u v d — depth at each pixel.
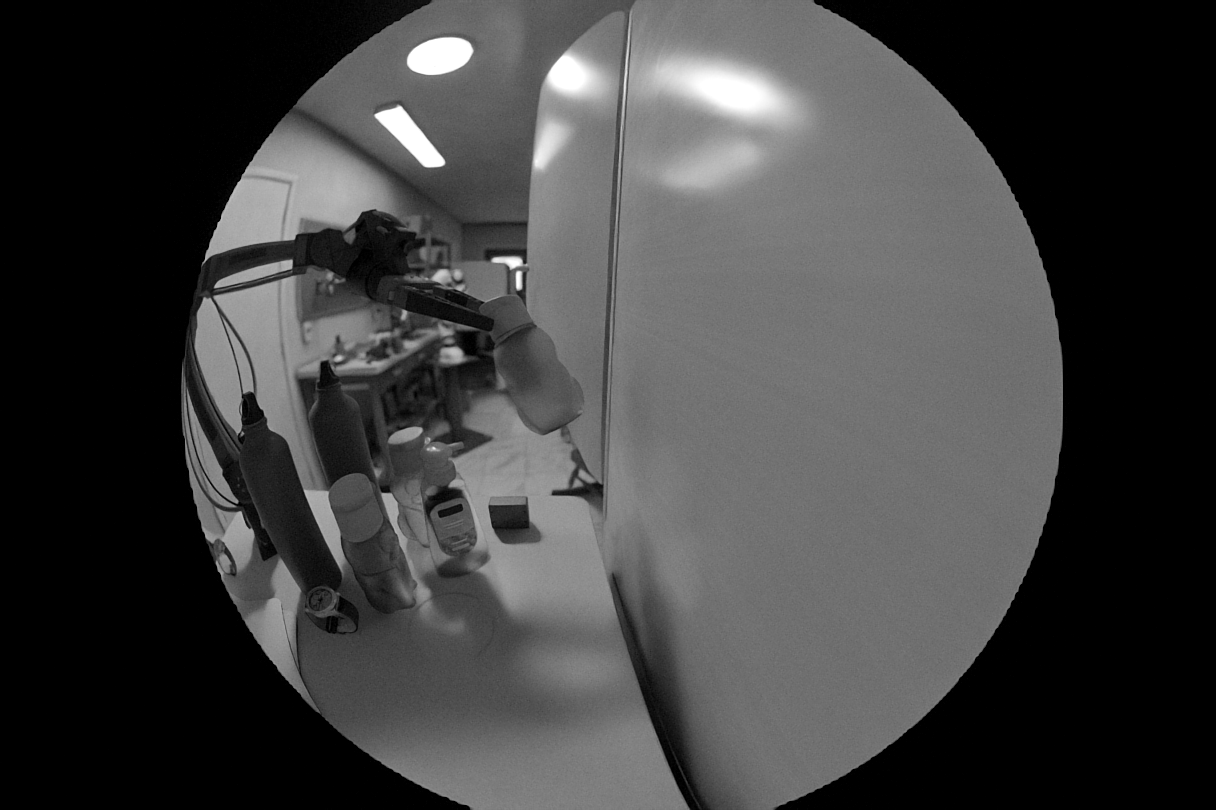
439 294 0.386
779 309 0.131
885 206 0.072
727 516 0.176
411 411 2.594
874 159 0.070
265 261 0.224
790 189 0.113
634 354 0.354
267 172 0.601
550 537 0.432
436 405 2.995
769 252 0.134
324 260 0.295
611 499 0.498
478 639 0.266
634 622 0.379
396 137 1.574
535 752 0.158
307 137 0.827
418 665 0.216
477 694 0.205
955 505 0.056
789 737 0.090
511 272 0.737
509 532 0.433
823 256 0.103
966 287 0.051
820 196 0.098
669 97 0.216
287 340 1.236
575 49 0.430
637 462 0.353
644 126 0.285
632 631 0.390
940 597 0.052
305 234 0.262
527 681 0.230
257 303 0.924
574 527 0.457
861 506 0.090
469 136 1.863
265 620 0.142
